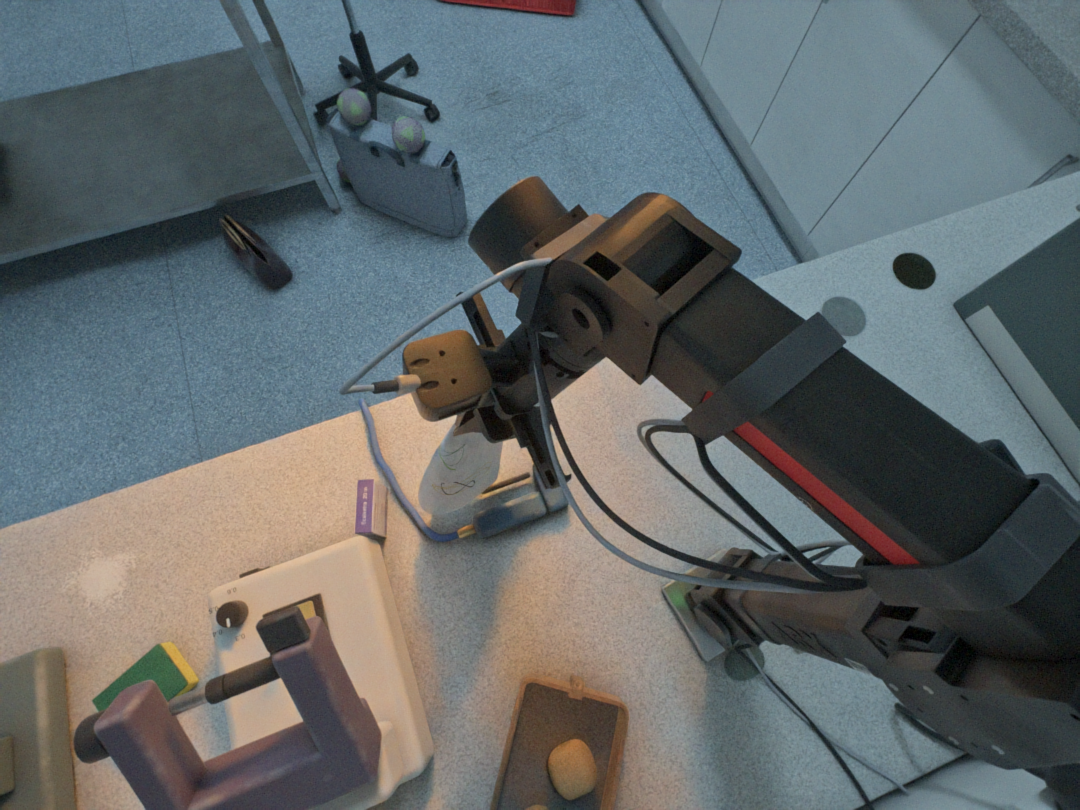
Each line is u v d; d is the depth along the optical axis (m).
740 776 0.555
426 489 0.539
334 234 1.837
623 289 0.231
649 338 0.235
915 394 0.703
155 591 0.599
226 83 1.788
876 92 1.306
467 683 0.577
